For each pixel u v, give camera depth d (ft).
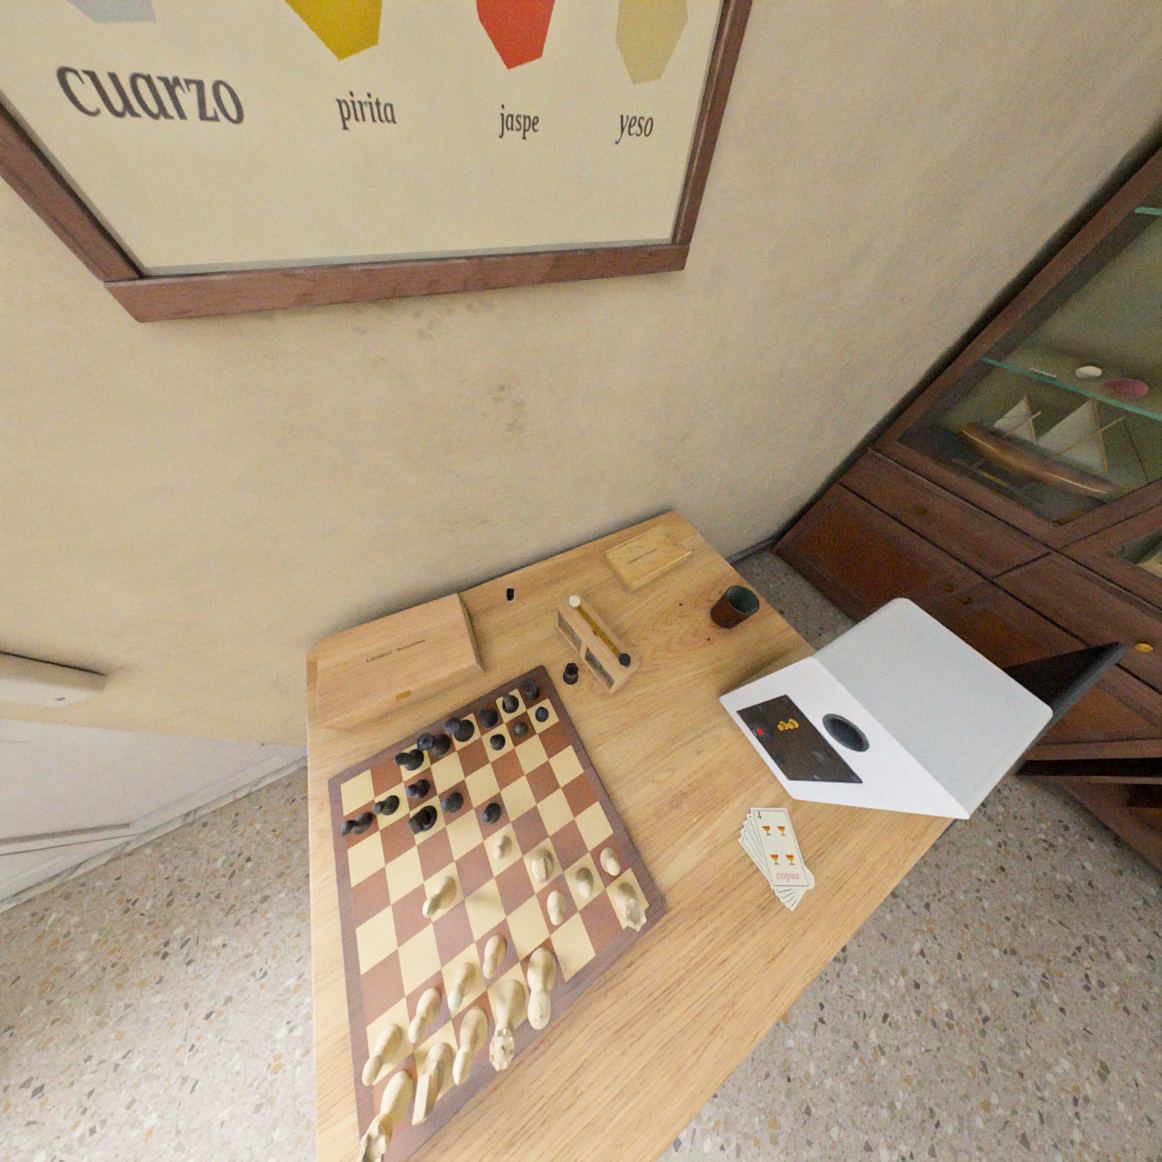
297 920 2.958
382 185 0.825
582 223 1.075
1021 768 3.879
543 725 1.776
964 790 0.971
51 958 2.779
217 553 1.371
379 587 1.997
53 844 2.646
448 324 1.138
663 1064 1.162
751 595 2.099
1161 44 1.643
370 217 0.855
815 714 1.309
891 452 3.795
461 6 0.694
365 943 1.278
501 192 0.933
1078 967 2.936
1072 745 3.350
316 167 0.761
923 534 3.810
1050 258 2.788
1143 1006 2.811
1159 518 2.498
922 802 1.047
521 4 0.725
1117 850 3.451
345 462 1.332
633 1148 1.063
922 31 1.133
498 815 1.515
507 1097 1.112
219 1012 2.638
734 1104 2.459
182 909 2.976
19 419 0.856
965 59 1.267
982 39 1.241
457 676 1.805
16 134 0.576
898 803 1.124
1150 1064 2.629
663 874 1.465
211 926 2.919
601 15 0.785
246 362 0.974
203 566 1.385
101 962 2.775
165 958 2.799
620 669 1.713
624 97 0.904
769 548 5.924
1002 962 2.940
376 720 1.811
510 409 1.497
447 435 1.450
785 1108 2.455
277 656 2.042
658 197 1.118
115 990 2.688
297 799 3.491
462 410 1.395
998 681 1.179
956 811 0.964
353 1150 1.045
